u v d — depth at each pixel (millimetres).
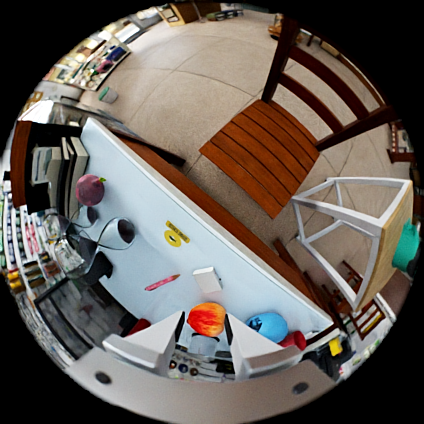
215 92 727
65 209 218
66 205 218
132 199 211
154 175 201
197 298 233
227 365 764
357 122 93
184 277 224
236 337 52
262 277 190
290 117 339
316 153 349
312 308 183
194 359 830
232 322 72
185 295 238
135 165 195
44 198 191
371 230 123
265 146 400
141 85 799
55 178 155
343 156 589
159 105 841
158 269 236
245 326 65
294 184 405
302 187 772
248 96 684
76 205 260
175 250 213
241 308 217
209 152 450
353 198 635
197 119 822
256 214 898
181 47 544
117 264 275
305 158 369
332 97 413
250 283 198
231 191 902
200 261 207
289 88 206
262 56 464
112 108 936
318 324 189
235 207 921
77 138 210
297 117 637
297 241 865
